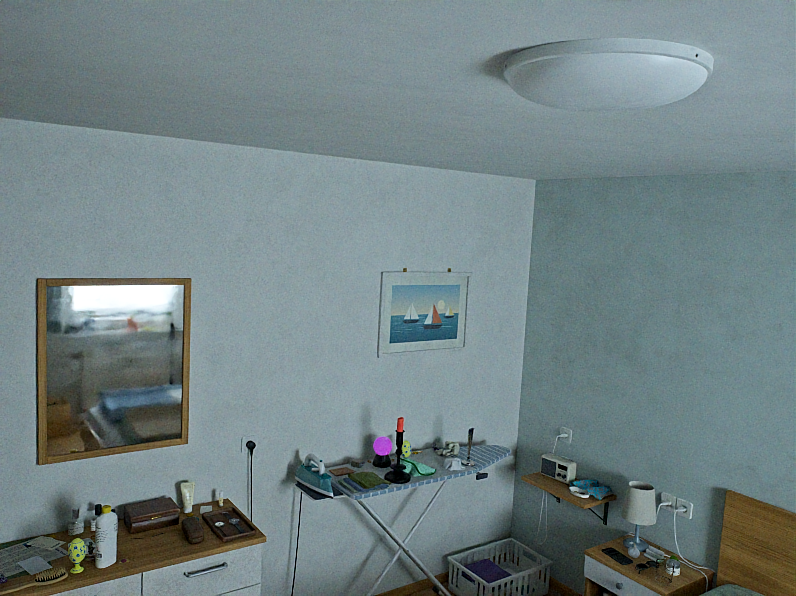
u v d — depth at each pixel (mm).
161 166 2826
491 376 4074
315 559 3493
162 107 2043
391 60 1314
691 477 3289
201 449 3068
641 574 3127
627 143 2307
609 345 3675
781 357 2931
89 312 2718
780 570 2906
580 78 1150
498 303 4039
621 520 3629
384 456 3453
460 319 3869
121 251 2773
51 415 2680
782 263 2921
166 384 2930
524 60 1186
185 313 2933
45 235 2606
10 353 2583
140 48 1321
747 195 3042
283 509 3350
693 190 3256
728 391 3129
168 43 1271
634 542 3393
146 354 2867
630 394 3569
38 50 1382
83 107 2124
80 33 1231
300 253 3244
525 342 4195
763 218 2985
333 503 3518
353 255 3417
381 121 2097
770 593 2942
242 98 1818
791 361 2897
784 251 2914
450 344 3847
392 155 3103
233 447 3158
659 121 1842
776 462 2956
